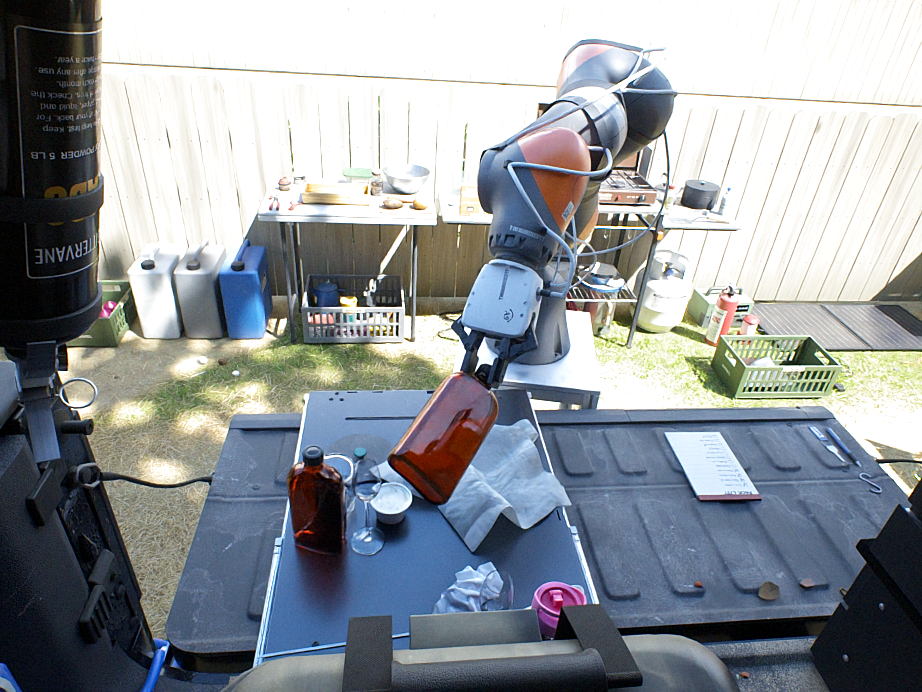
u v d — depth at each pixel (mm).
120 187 3155
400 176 3160
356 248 3475
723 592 1138
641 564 1178
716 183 3489
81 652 749
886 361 3494
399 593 990
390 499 1108
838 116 3349
